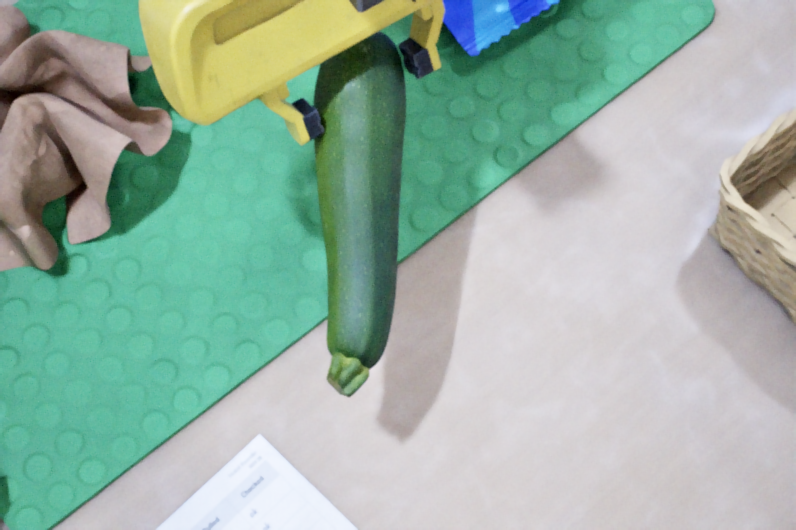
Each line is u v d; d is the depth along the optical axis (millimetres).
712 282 1061
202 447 1026
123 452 1022
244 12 886
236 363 1044
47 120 1055
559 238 1077
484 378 1039
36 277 1074
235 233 1082
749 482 1005
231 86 900
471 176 1094
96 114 1114
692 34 1134
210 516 1005
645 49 1130
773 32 1137
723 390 1030
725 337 1045
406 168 1098
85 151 1033
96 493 1014
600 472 1011
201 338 1052
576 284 1063
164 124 1084
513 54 1132
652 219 1081
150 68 1137
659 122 1111
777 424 1019
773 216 1075
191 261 1075
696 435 1018
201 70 886
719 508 999
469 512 1003
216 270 1072
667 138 1105
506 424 1026
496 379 1038
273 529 1001
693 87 1121
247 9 886
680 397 1029
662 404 1028
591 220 1082
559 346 1046
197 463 1022
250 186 1096
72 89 1122
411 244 1075
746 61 1128
